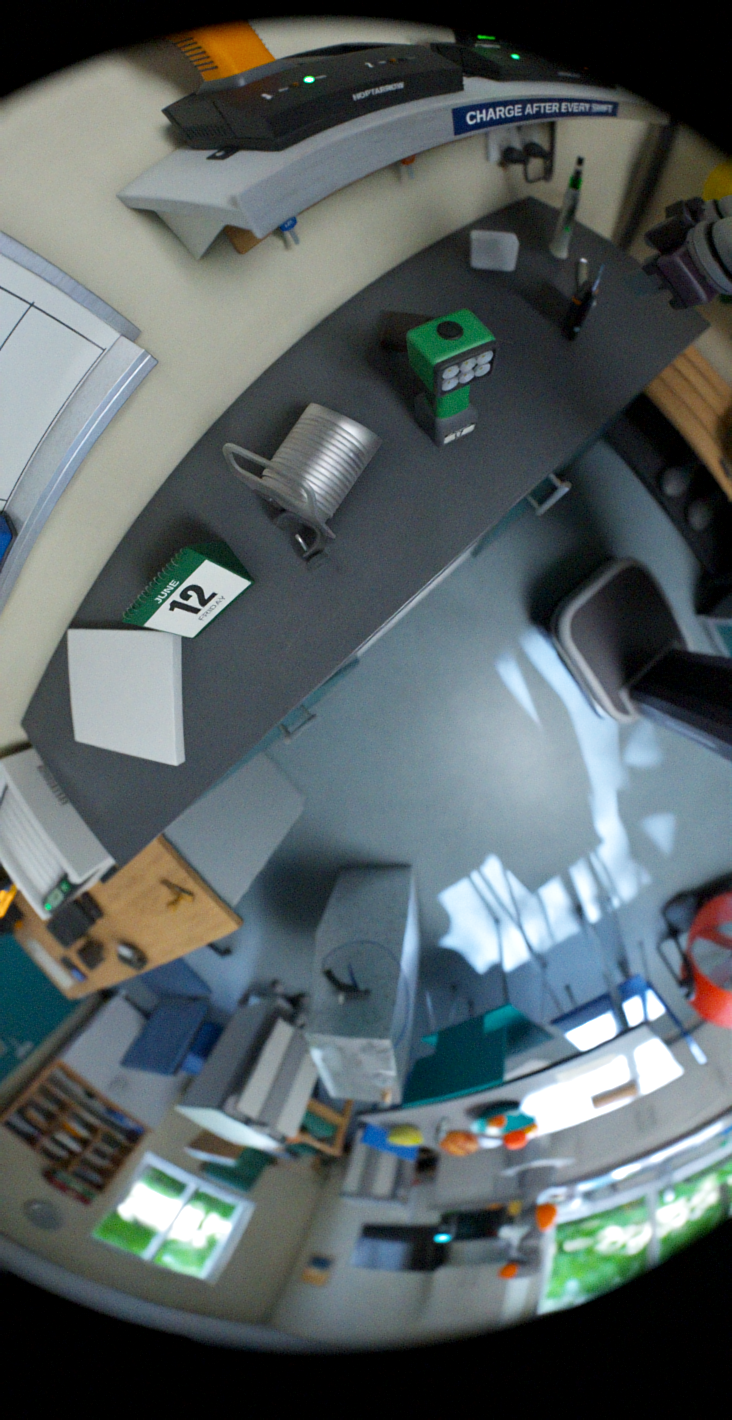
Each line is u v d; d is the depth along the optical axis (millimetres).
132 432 409
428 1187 1368
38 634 581
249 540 514
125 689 584
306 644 518
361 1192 1098
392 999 839
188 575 434
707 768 1089
